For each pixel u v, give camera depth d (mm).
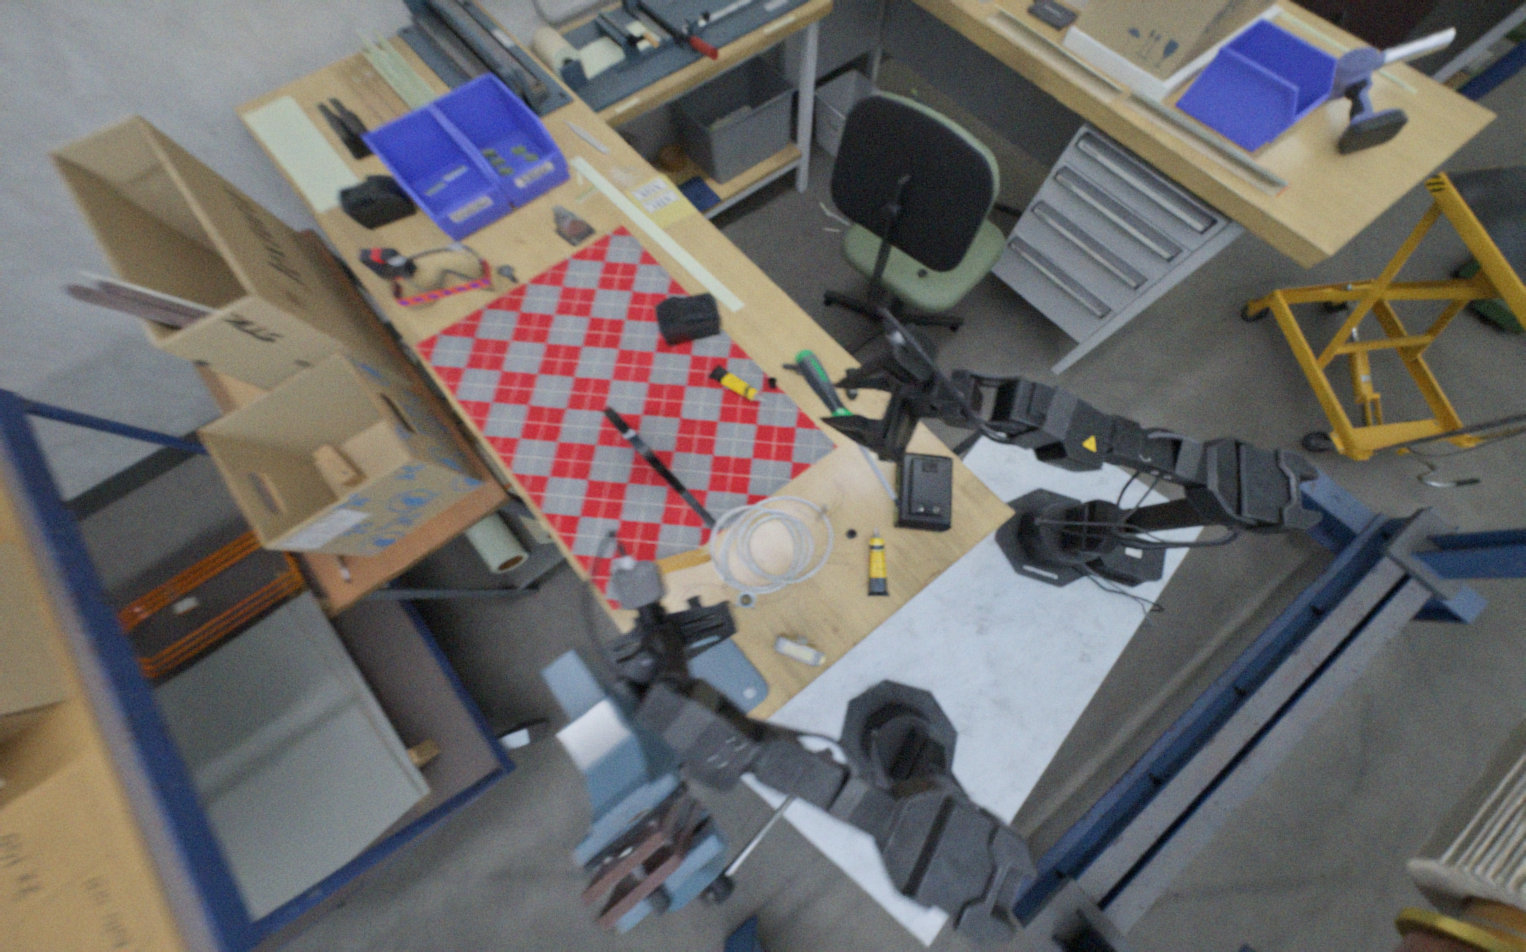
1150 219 1210
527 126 1010
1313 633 1241
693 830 529
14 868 620
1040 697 829
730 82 1809
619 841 517
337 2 1116
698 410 880
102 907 607
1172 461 462
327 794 1123
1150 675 1521
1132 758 1454
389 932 1343
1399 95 1096
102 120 1043
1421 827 1396
